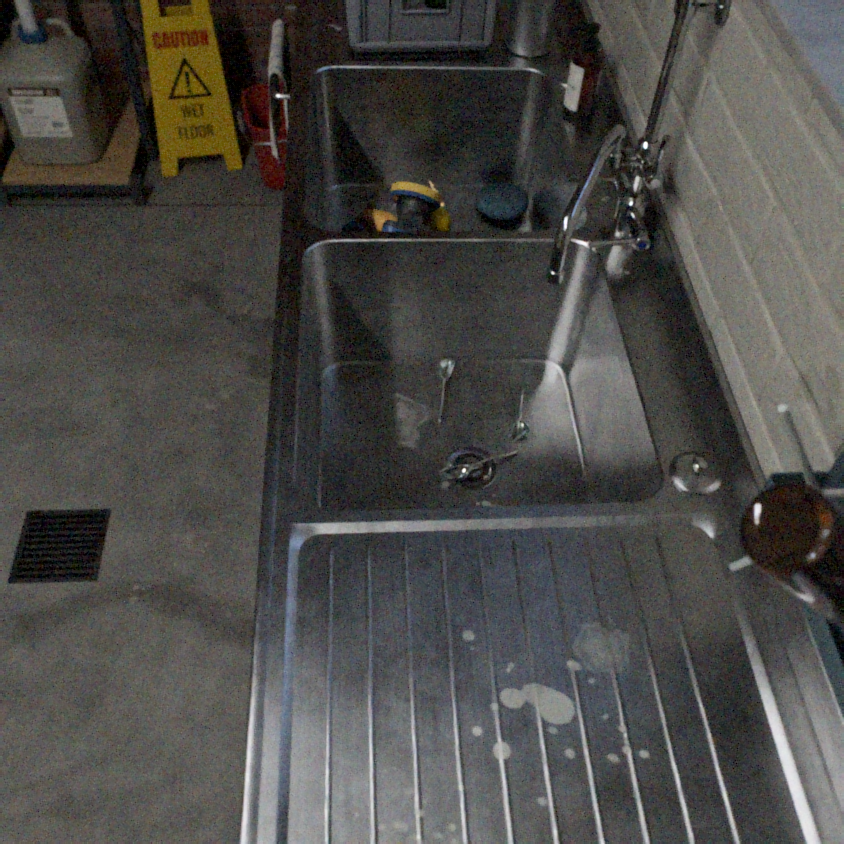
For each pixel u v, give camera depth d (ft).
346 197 6.416
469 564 3.504
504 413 5.166
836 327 3.041
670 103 4.581
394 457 4.925
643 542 3.606
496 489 4.816
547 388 5.307
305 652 3.238
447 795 2.938
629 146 5.098
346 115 6.110
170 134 9.628
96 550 6.829
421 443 4.997
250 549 6.891
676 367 4.218
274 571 3.423
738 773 3.026
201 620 6.491
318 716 3.089
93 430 7.570
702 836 2.891
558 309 5.154
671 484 3.773
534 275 4.966
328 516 3.595
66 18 9.937
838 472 2.939
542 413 5.179
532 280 4.991
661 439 3.930
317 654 3.235
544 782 2.979
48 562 6.782
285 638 3.248
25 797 5.656
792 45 3.156
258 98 9.736
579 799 2.949
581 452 5.000
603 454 4.628
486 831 2.872
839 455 2.932
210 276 8.879
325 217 6.256
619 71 5.457
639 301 4.505
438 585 3.439
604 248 4.764
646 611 3.406
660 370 4.201
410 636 3.287
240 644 6.384
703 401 4.066
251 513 7.103
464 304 5.091
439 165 6.442
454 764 3.004
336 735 3.049
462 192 6.515
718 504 3.717
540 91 5.999
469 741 3.056
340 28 6.223
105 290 8.683
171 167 9.841
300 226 4.771
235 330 8.410
